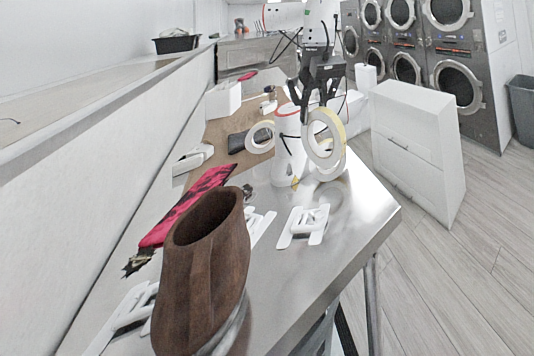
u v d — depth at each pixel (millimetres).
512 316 847
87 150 375
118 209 463
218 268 302
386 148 1596
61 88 596
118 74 741
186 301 276
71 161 340
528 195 1369
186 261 283
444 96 1510
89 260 375
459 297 916
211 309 279
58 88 599
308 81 407
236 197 366
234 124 948
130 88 527
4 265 244
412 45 2611
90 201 380
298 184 567
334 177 573
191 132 910
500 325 826
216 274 299
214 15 4888
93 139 391
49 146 293
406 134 1450
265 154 710
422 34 2470
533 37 2989
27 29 634
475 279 971
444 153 1265
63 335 320
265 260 391
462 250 1092
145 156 593
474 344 785
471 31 1938
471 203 1348
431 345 791
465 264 1031
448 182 1258
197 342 264
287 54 2485
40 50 673
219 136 854
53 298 304
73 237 341
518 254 1053
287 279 360
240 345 290
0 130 332
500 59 2028
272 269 376
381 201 494
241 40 2185
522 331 806
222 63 2054
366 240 411
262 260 392
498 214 1262
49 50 705
